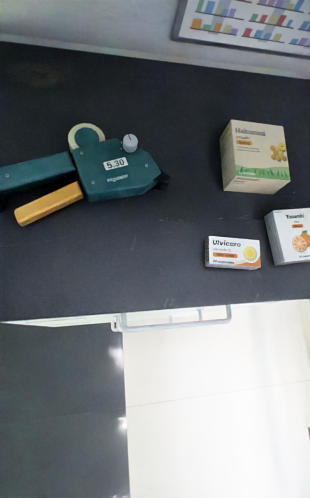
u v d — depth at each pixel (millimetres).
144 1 445
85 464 1139
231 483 1240
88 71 499
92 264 427
